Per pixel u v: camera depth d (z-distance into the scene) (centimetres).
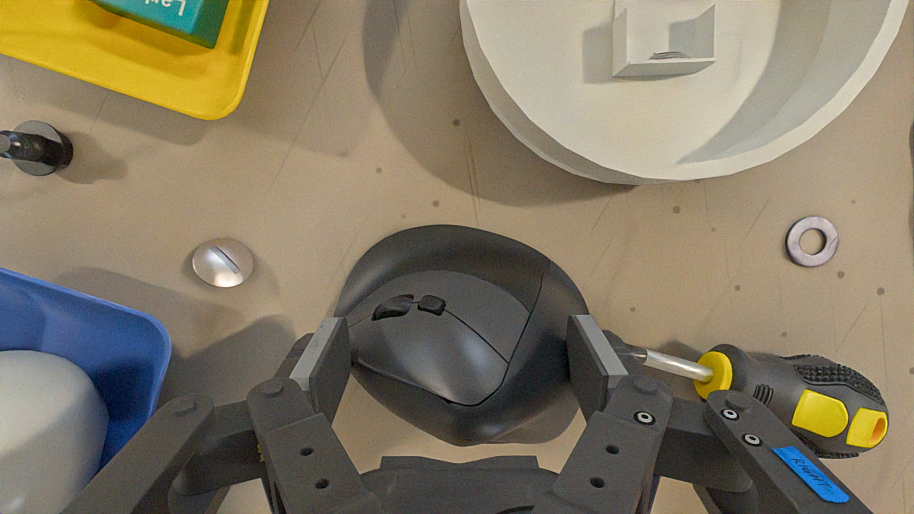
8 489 14.2
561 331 15.7
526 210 18.8
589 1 15.9
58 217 18.9
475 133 18.5
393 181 18.7
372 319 16.4
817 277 19.0
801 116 14.4
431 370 13.6
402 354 14.4
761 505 8.7
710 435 10.2
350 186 18.7
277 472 8.1
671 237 18.8
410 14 18.1
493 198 18.7
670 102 16.2
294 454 8.5
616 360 12.4
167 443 9.5
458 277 16.0
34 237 19.0
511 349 14.0
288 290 19.1
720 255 18.9
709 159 15.5
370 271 18.6
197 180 18.7
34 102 18.5
